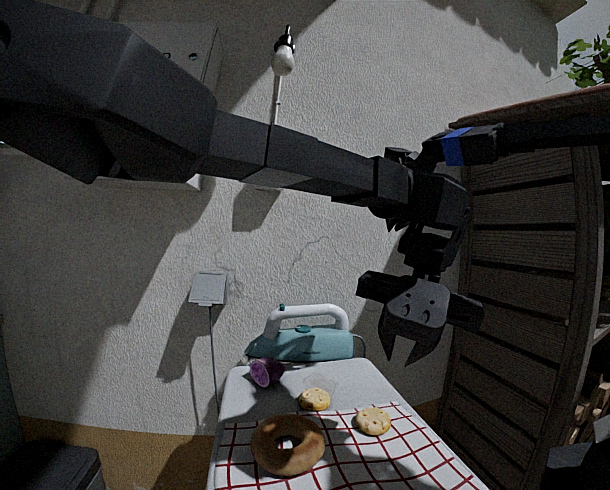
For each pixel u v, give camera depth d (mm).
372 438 274
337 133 708
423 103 806
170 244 570
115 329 509
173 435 529
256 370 404
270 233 646
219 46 541
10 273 409
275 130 101
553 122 195
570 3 1155
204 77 481
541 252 512
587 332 362
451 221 167
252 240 632
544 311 481
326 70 705
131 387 507
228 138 89
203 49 461
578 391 358
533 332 500
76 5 458
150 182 461
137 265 540
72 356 458
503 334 595
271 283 642
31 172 439
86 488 329
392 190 149
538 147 233
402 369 751
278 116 660
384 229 740
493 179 685
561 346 416
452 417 712
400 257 754
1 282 396
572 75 1059
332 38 715
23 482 252
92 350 481
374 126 744
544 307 483
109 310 508
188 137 69
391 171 149
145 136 54
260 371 399
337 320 587
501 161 651
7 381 368
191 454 538
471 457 582
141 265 544
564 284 439
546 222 503
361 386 414
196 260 589
